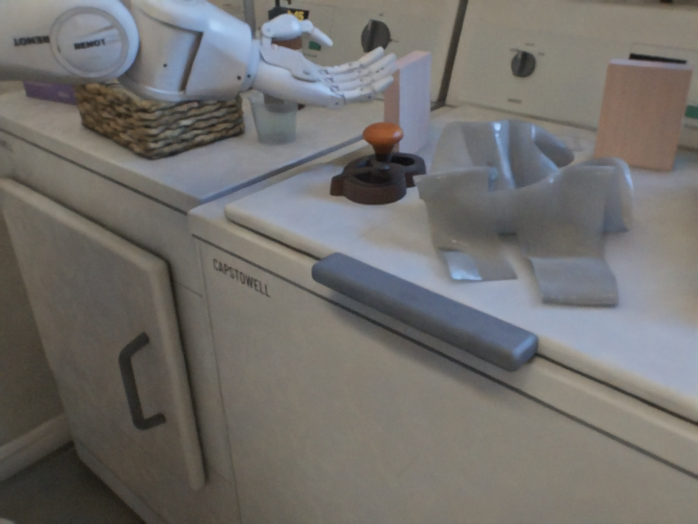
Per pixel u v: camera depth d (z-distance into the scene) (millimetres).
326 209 746
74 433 1617
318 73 745
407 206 746
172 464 1153
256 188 858
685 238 664
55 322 1288
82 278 1108
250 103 1183
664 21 909
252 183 893
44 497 1604
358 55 1245
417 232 692
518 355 513
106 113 997
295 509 913
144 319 1002
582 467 541
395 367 653
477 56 1090
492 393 578
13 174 1237
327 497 841
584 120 987
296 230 704
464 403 606
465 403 606
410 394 653
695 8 908
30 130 1108
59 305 1235
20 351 1593
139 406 1046
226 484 1115
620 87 794
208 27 642
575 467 546
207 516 1230
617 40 950
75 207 1103
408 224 708
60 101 1220
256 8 1407
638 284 593
